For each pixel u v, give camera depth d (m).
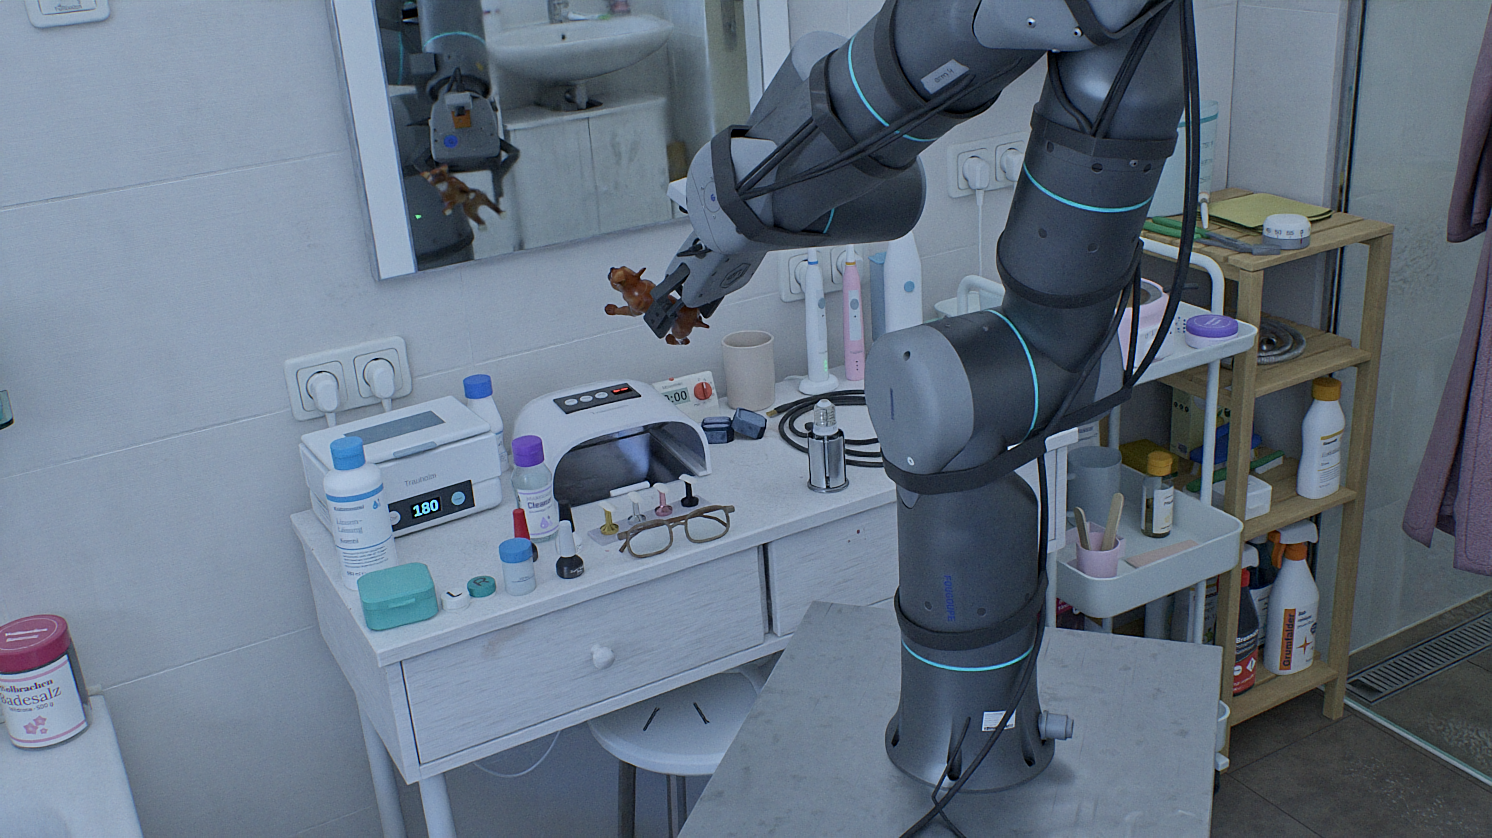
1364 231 2.152
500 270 1.863
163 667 1.805
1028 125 2.213
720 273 1.473
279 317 1.743
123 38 1.567
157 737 1.829
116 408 1.682
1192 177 1.021
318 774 1.957
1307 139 2.290
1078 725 1.389
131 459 1.708
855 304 2.013
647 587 1.615
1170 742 1.354
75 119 1.568
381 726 1.600
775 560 1.693
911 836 1.256
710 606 1.667
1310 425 2.280
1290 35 2.270
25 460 1.650
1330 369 2.202
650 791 2.249
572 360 1.954
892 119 1.085
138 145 1.607
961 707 1.291
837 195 1.174
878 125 1.094
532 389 1.938
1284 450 2.492
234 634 1.837
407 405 1.858
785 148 1.138
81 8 1.529
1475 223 1.974
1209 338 1.976
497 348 1.895
